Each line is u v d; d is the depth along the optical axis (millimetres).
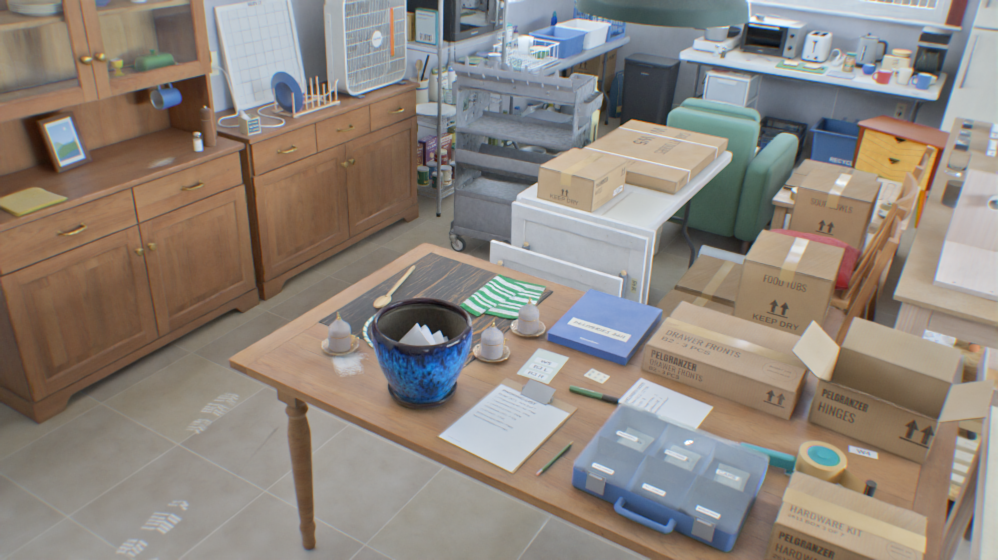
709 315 2419
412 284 2688
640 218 3323
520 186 4624
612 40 6473
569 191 3371
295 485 2512
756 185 4445
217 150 3527
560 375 2263
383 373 2069
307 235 4199
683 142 4034
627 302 2584
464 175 4538
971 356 2992
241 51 3964
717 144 4031
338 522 2759
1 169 3155
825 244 3196
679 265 4622
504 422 2060
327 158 4163
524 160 4558
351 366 2255
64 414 3202
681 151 3907
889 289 4475
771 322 3095
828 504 1697
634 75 6517
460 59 5609
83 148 3304
